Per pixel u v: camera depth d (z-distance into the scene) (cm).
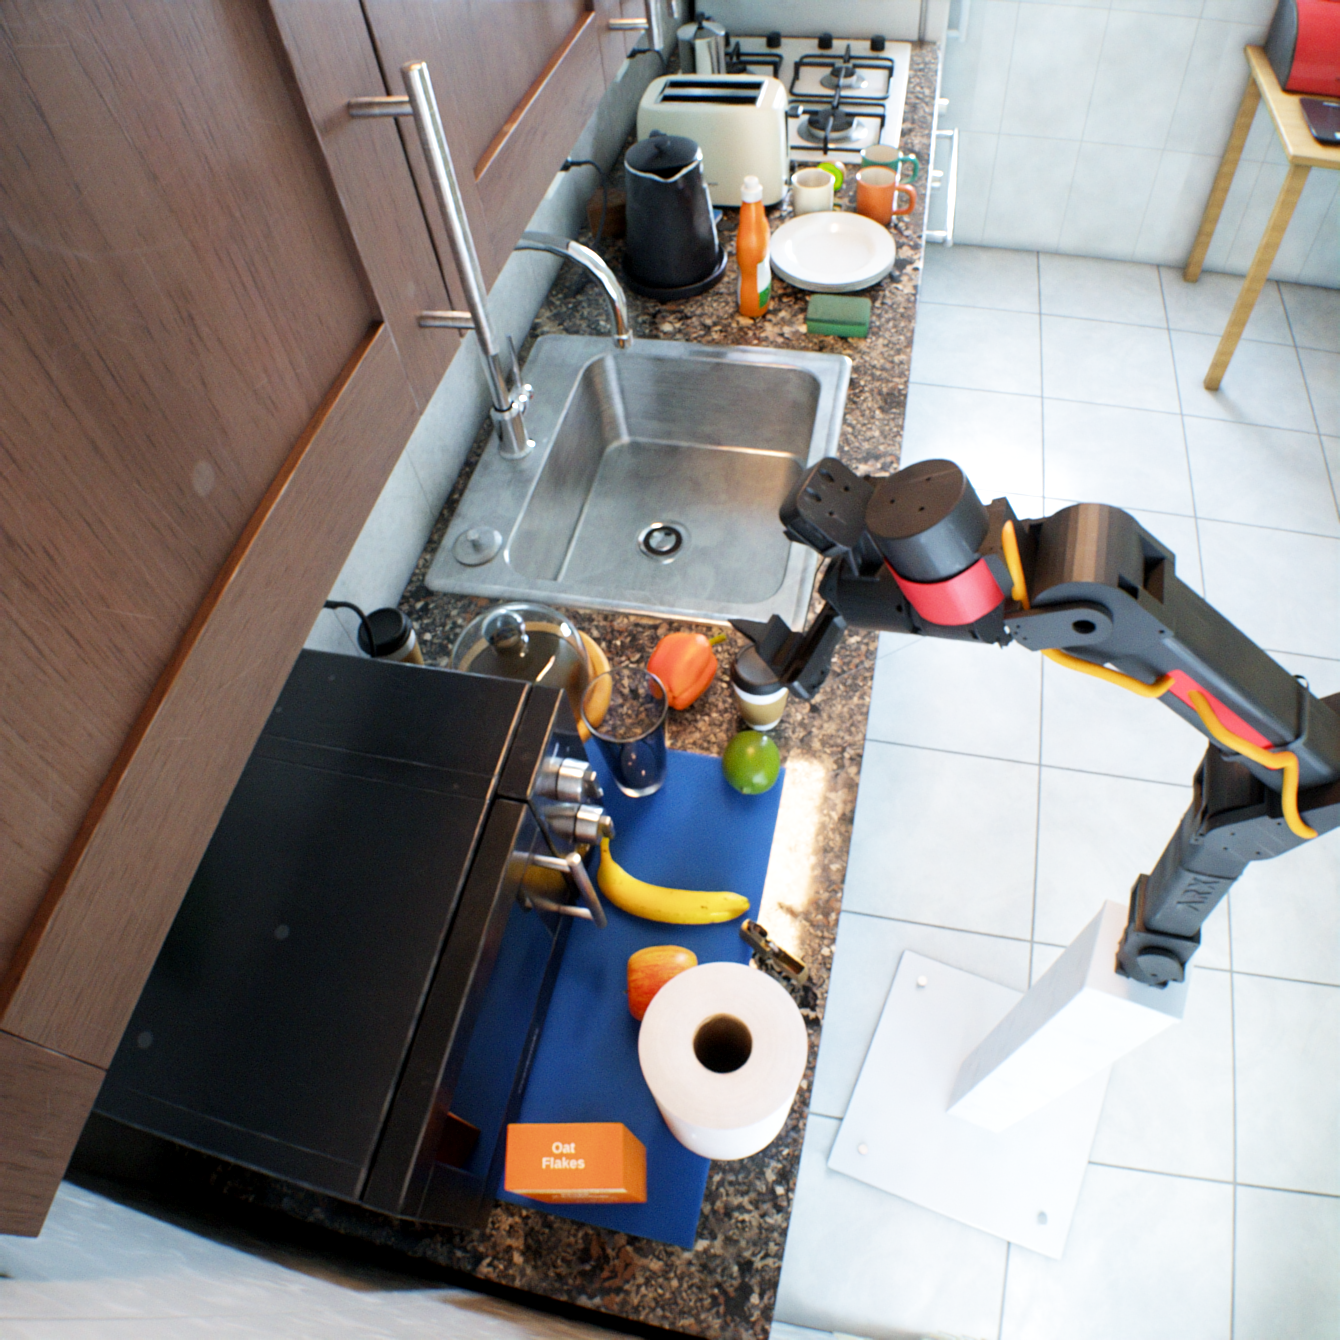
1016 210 292.7
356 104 42.8
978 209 295.9
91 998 35.2
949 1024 174.5
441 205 46.6
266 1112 66.1
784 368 144.2
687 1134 74.5
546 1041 93.0
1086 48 245.2
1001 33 248.2
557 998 95.2
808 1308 151.7
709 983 71.8
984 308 288.3
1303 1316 140.7
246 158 37.9
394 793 79.8
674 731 111.1
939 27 203.5
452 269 56.5
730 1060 85.7
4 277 27.7
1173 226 282.3
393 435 53.0
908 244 159.2
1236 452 246.8
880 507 53.7
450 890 74.6
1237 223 275.1
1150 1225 152.3
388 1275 75.5
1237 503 237.1
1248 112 240.0
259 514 43.0
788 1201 83.0
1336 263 275.6
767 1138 80.7
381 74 45.4
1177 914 77.7
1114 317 281.3
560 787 85.3
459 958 71.7
